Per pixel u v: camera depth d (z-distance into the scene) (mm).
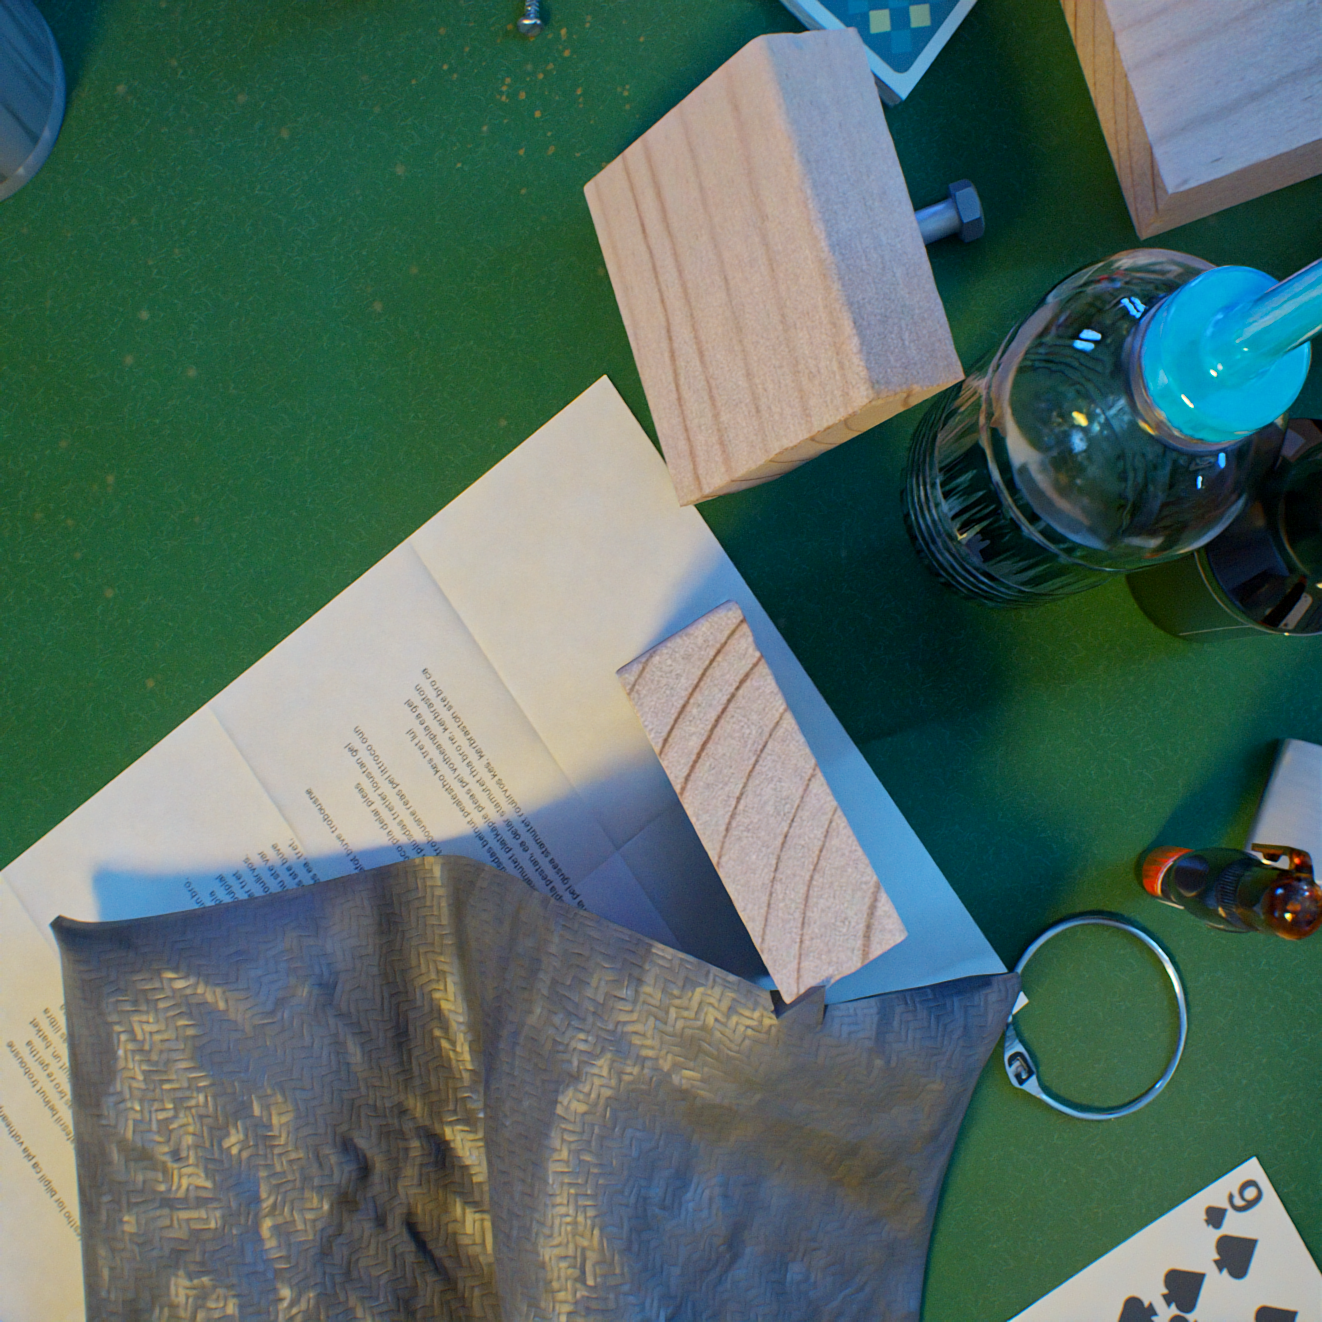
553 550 623
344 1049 598
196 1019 585
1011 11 631
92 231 627
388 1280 600
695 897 619
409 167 629
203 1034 585
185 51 630
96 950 589
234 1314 585
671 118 570
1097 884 620
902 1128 566
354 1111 599
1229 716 623
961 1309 615
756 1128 551
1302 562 495
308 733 620
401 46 630
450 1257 609
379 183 628
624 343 627
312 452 625
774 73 537
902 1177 584
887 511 625
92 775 621
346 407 626
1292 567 502
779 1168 568
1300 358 418
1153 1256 616
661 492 624
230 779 620
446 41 630
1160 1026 619
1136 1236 616
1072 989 619
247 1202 586
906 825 620
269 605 623
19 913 618
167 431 625
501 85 630
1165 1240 616
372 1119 602
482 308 627
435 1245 608
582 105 630
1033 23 631
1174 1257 616
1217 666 623
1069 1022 619
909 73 624
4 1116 615
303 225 628
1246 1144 617
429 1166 610
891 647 623
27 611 623
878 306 540
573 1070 542
